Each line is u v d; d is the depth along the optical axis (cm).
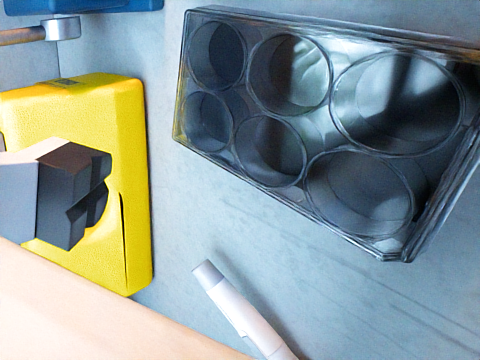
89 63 33.8
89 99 24.8
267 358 19.3
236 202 21.5
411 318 14.2
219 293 21.2
